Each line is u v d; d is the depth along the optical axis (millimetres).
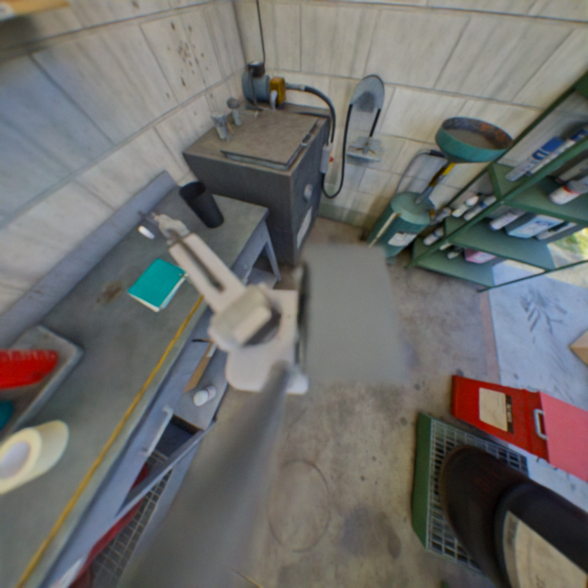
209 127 895
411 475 995
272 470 1012
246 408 170
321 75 905
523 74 672
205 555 53
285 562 850
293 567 842
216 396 1052
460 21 623
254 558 857
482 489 715
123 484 455
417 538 882
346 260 234
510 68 672
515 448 1041
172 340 495
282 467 1018
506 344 1321
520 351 1297
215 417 1129
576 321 1399
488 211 886
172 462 715
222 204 761
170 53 626
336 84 915
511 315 1426
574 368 1239
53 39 399
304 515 926
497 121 816
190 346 555
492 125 754
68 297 566
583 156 803
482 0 572
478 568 752
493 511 646
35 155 433
